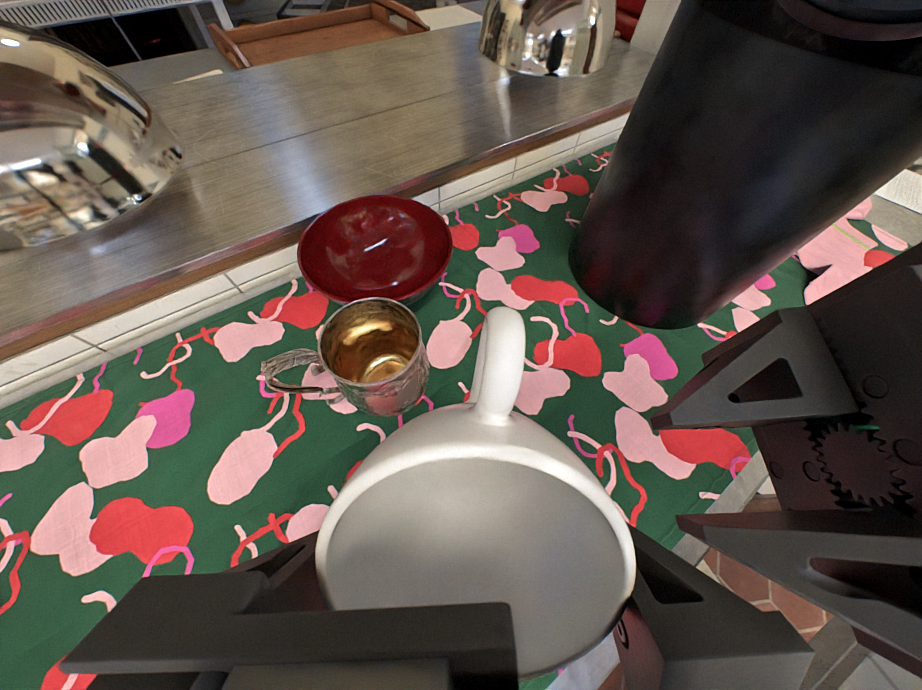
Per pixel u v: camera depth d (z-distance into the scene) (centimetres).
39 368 30.6
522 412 30.3
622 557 7.7
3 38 26.7
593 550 9.4
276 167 38.5
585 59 53.6
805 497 9.9
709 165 21.6
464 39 62.3
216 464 26.9
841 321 8.2
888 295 7.1
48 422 28.1
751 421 9.0
